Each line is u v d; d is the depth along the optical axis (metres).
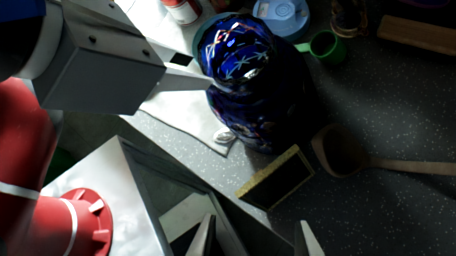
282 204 0.520
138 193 0.761
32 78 0.248
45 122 0.563
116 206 0.765
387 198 0.466
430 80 0.527
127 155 0.852
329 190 0.503
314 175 0.524
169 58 0.399
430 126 0.492
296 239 0.124
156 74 0.282
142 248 0.688
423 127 0.495
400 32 0.553
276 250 1.222
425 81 0.529
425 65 0.542
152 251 0.677
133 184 0.779
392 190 0.469
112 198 0.780
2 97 0.531
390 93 0.542
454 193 0.437
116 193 0.783
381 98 0.544
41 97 0.237
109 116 1.903
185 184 1.163
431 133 0.487
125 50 0.264
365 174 0.495
